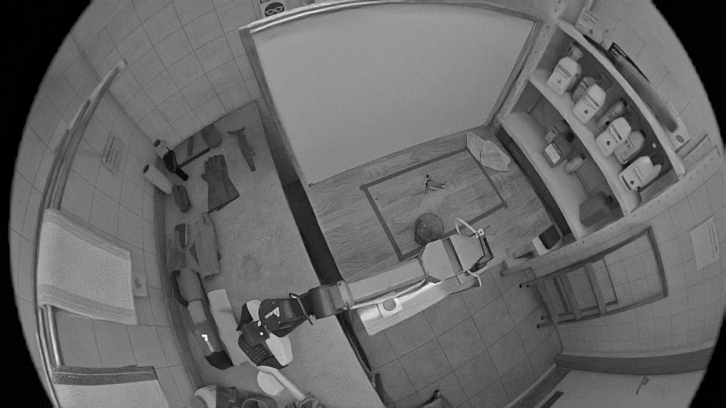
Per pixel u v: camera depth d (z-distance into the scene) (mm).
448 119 914
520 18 439
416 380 1433
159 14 305
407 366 1467
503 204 928
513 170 988
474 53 584
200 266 713
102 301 148
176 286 585
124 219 537
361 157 921
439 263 468
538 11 584
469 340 1521
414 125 866
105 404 68
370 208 908
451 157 993
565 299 1360
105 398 74
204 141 941
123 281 208
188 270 665
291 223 812
